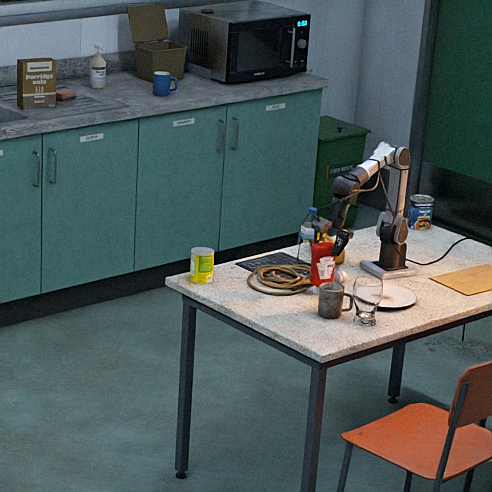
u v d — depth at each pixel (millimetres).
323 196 7461
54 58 6538
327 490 5033
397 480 5123
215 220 6707
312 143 6944
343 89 7801
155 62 6550
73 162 6067
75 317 6349
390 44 7608
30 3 6383
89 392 5662
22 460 5129
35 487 4957
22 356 5944
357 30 7716
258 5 6911
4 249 5992
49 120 5924
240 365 5964
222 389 5744
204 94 6449
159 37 6701
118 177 6250
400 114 7660
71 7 6527
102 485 4991
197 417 5506
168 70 6617
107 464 5131
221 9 6773
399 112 7662
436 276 4909
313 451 4473
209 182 6601
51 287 6220
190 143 6447
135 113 6164
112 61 6730
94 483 5002
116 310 6444
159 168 6381
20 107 6086
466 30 7273
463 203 7532
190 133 6427
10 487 4949
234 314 4550
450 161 7542
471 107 7355
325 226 4589
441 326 4671
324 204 7488
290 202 6985
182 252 6642
